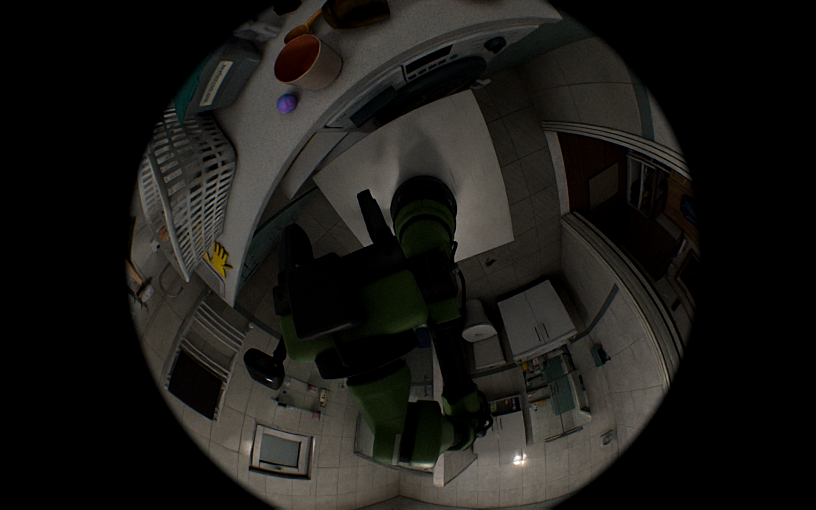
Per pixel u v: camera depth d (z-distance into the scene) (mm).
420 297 87
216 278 655
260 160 223
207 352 457
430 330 203
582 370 913
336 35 89
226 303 788
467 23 77
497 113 756
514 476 451
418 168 395
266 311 1117
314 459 570
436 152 366
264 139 196
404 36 106
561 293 1668
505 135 847
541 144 832
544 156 885
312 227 1360
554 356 1259
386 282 88
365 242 548
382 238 104
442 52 171
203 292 612
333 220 1318
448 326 213
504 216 469
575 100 327
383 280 89
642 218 680
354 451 896
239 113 138
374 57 132
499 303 1802
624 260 563
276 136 199
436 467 576
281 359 260
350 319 62
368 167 393
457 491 538
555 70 278
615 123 196
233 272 470
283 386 888
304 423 797
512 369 1489
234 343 682
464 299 229
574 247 1130
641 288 374
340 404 1217
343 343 76
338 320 61
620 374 420
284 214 697
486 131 319
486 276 1705
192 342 368
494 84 622
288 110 159
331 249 1520
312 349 74
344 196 444
